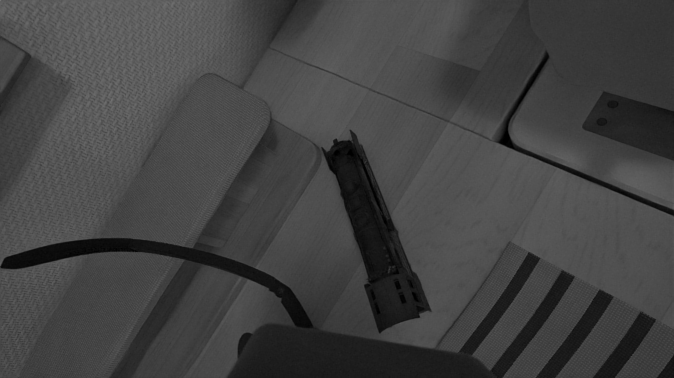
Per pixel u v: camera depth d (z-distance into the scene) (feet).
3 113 1.227
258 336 0.171
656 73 0.632
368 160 1.287
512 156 1.063
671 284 0.822
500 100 1.128
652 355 0.800
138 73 1.451
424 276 1.081
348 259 1.212
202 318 1.374
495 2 1.233
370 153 1.291
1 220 1.350
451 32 1.279
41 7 1.180
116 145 1.508
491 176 1.074
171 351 1.398
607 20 0.590
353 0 1.549
